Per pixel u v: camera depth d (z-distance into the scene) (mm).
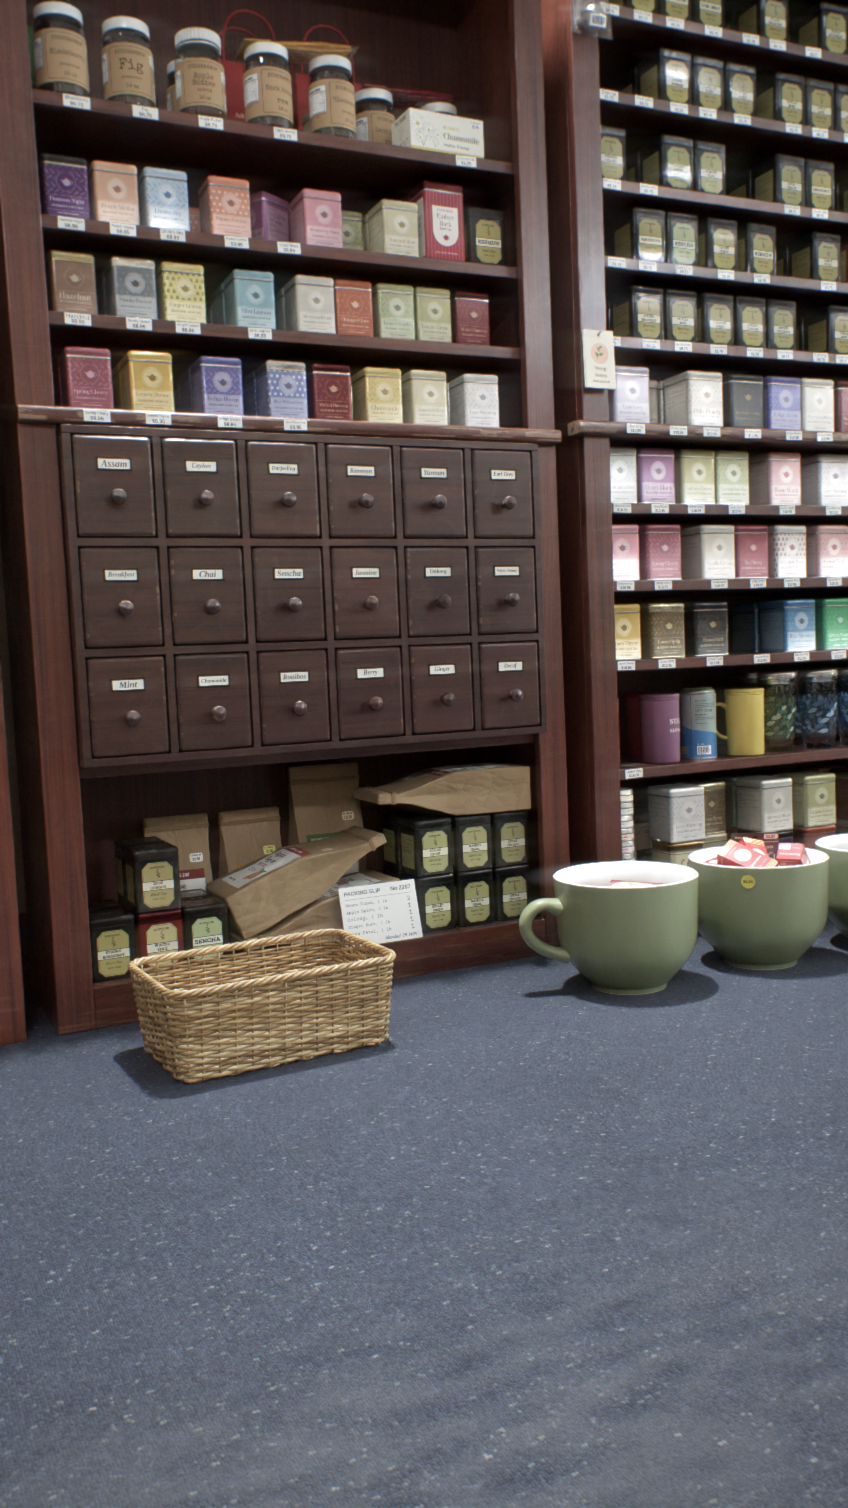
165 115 1866
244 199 1938
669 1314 1007
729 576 2361
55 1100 1569
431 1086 1557
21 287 1769
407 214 2060
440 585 2041
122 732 1828
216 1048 1605
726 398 2312
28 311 1775
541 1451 843
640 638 2320
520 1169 1297
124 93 1852
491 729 2110
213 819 2210
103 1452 864
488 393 2106
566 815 2209
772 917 1983
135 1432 884
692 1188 1236
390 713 2014
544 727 2143
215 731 1889
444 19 2325
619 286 2308
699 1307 1015
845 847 2274
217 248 1916
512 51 2096
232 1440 870
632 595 2423
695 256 2285
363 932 2060
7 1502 818
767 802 2412
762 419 2336
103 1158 1377
